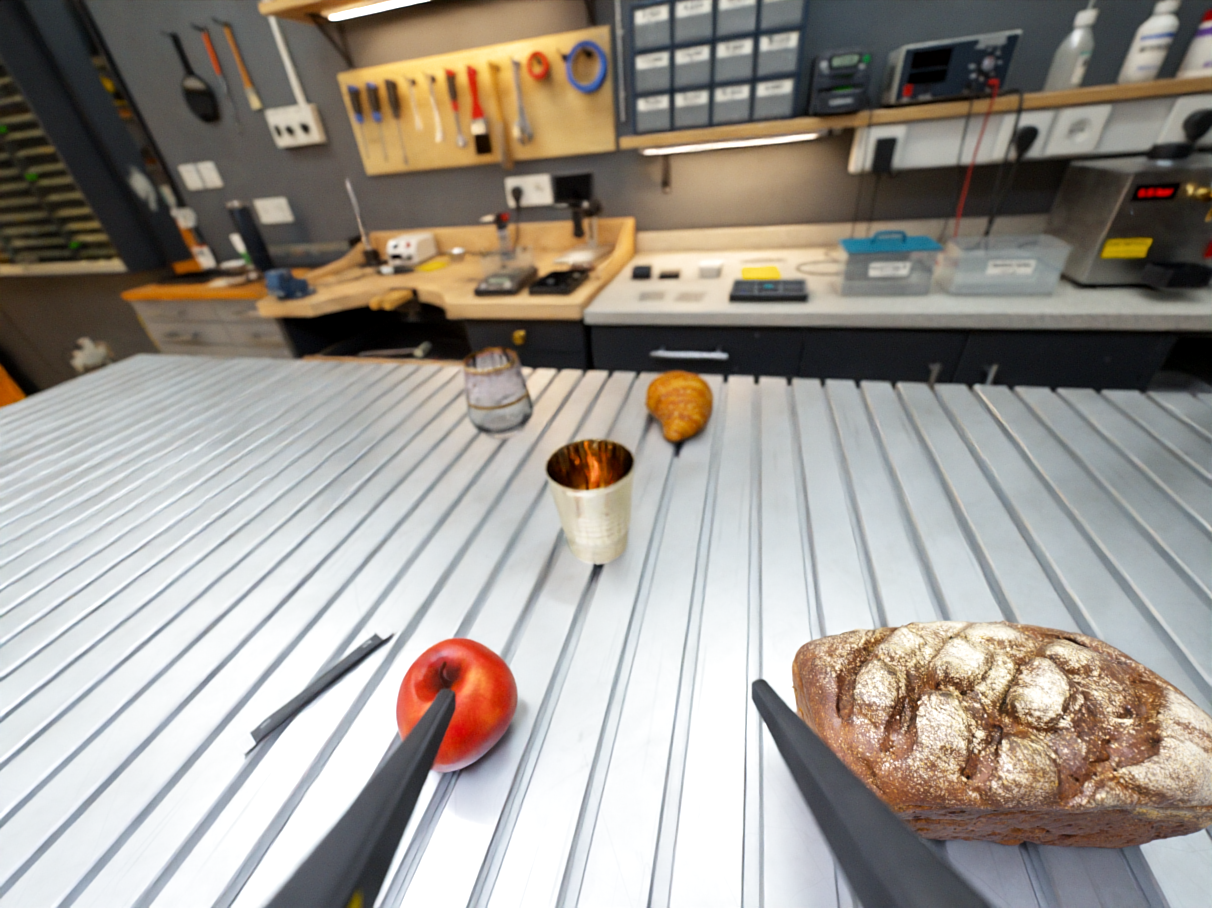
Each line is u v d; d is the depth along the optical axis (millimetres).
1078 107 979
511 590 407
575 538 406
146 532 521
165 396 845
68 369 2930
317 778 296
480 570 429
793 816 258
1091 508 423
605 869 247
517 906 238
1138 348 852
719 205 1426
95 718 344
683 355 1062
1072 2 1023
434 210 1692
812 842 248
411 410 710
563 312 1113
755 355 1059
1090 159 1146
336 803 284
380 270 1513
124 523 539
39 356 2944
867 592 373
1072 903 221
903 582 377
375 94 1490
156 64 1693
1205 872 226
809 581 400
